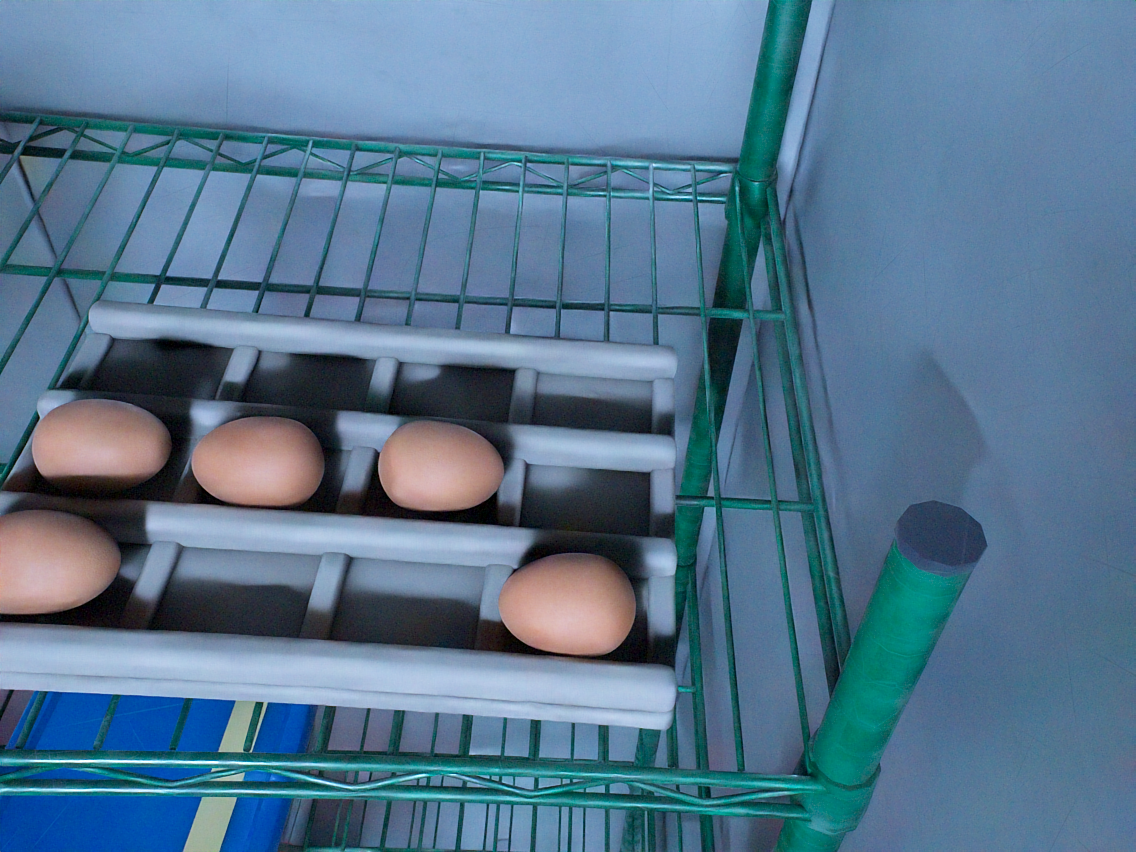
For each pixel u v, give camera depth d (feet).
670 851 4.395
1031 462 1.238
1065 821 1.137
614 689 1.461
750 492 2.949
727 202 2.517
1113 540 1.059
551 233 2.709
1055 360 1.195
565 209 2.345
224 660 1.462
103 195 2.673
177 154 2.586
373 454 1.764
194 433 1.771
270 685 1.503
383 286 2.841
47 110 2.521
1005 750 1.279
